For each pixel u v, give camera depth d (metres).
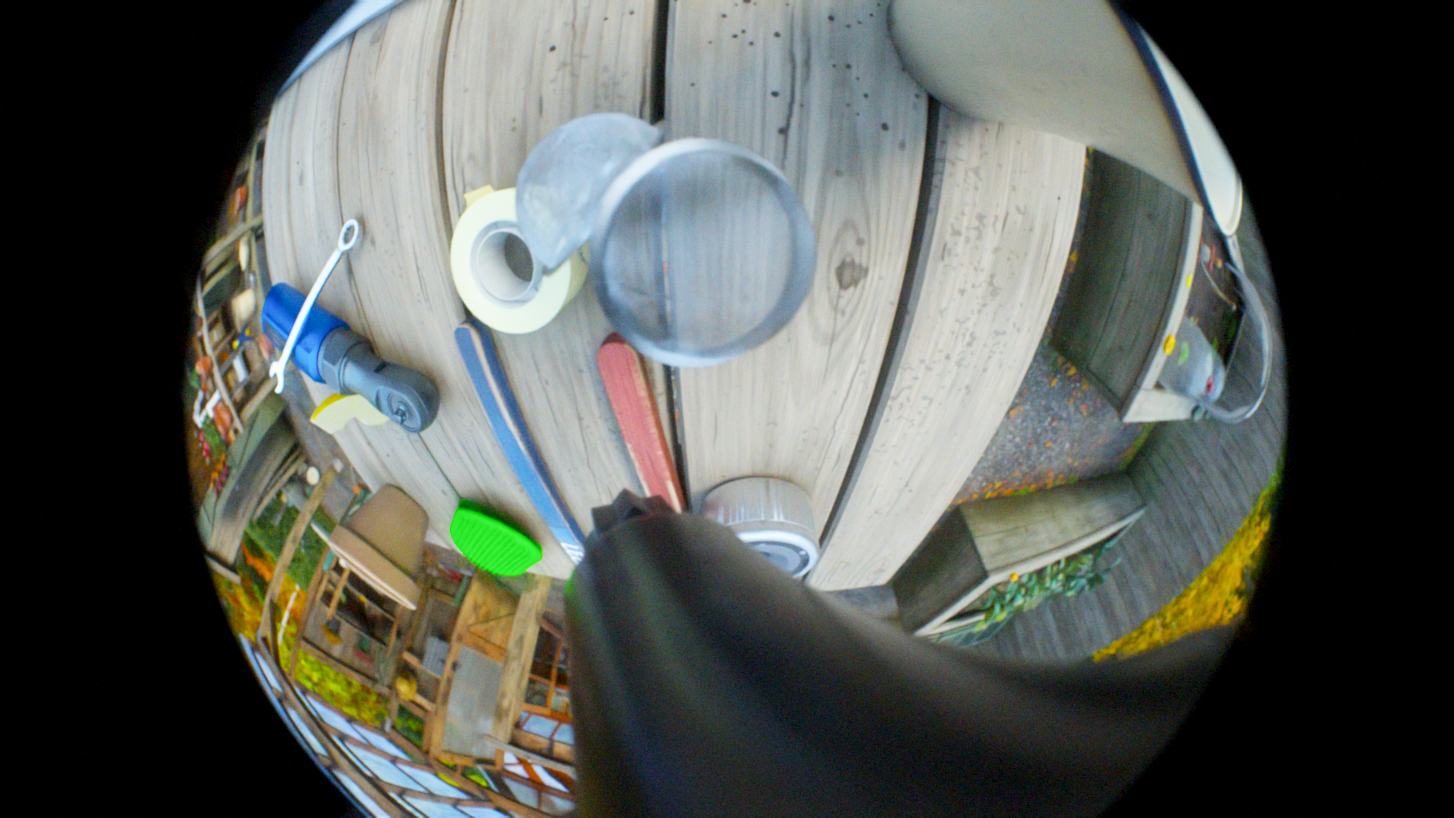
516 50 0.058
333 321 0.098
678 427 1.265
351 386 0.108
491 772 1.181
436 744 0.861
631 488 0.199
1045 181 0.085
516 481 0.199
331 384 0.100
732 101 0.083
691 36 0.067
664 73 0.142
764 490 0.180
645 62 0.073
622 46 0.067
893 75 0.072
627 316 0.064
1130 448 1.529
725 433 0.172
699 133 0.091
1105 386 0.719
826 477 0.194
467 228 0.086
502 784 1.115
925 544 1.937
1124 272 0.558
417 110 0.060
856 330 0.137
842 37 0.065
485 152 0.084
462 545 0.224
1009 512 1.567
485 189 0.089
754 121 0.088
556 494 0.198
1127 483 1.579
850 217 0.109
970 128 0.080
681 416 0.166
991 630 2.895
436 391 0.139
